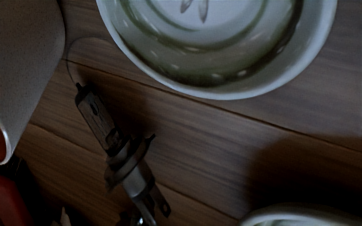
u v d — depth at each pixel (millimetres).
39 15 201
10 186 381
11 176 412
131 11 179
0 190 384
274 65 142
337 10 136
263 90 146
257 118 185
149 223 229
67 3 222
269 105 176
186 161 237
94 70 242
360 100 149
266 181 205
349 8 133
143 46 180
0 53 180
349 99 151
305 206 175
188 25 168
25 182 402
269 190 207
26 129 354
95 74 244
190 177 244
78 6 217
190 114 212
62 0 223
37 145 360
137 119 243
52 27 208
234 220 240
